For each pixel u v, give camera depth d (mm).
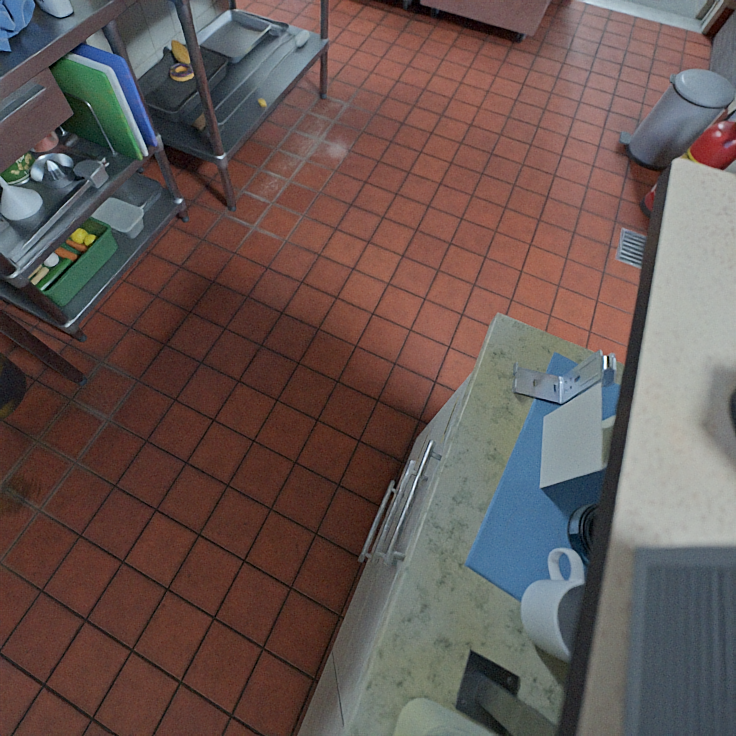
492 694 452
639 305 381
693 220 409
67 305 1541
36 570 1273
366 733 473
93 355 1595
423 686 493
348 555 1316
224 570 1288
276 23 2097
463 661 505
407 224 1937
